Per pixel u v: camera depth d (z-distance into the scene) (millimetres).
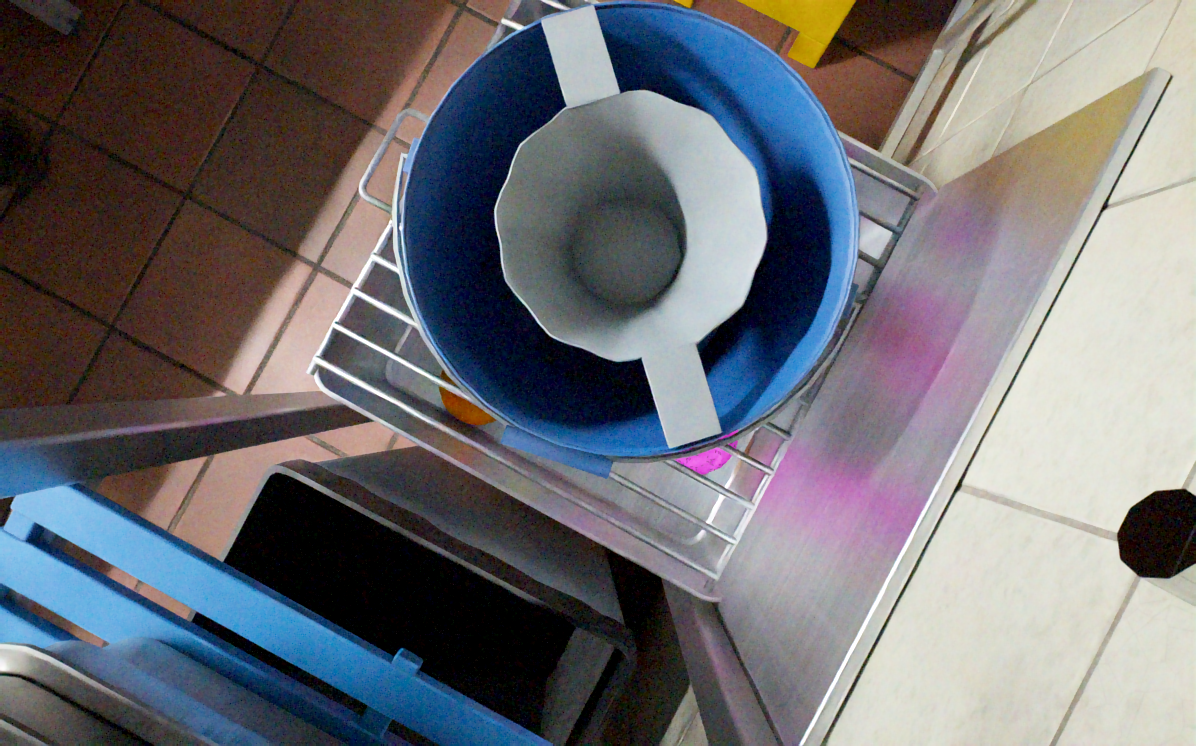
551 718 910
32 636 426
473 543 787
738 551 803
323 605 946
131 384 1210
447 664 958
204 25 1229
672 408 470
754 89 525
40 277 1216
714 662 609
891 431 565
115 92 1226
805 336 510
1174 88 461
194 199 1223
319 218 1219
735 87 538
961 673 370
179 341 1213
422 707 424
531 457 991
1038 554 361
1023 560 369
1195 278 356
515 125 581
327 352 769
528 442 515
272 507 747
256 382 1213
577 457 515
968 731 344
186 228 1219
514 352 644
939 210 729
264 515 737
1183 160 413
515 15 783
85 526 428
